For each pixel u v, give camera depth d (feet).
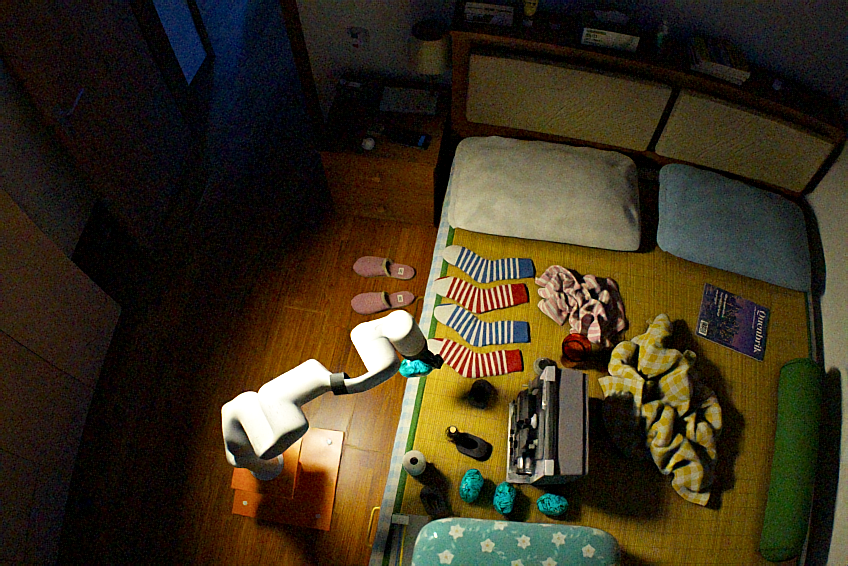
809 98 5.351
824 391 5.625
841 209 5.617
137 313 8.034
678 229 6.059
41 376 6.068
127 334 7.899
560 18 5.609
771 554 4.457
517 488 5.293
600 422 5.518
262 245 8.413
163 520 6.782
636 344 5.663
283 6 6.445
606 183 6.113
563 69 5.751
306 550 6.629
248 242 8.446
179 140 8.952
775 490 4.776
